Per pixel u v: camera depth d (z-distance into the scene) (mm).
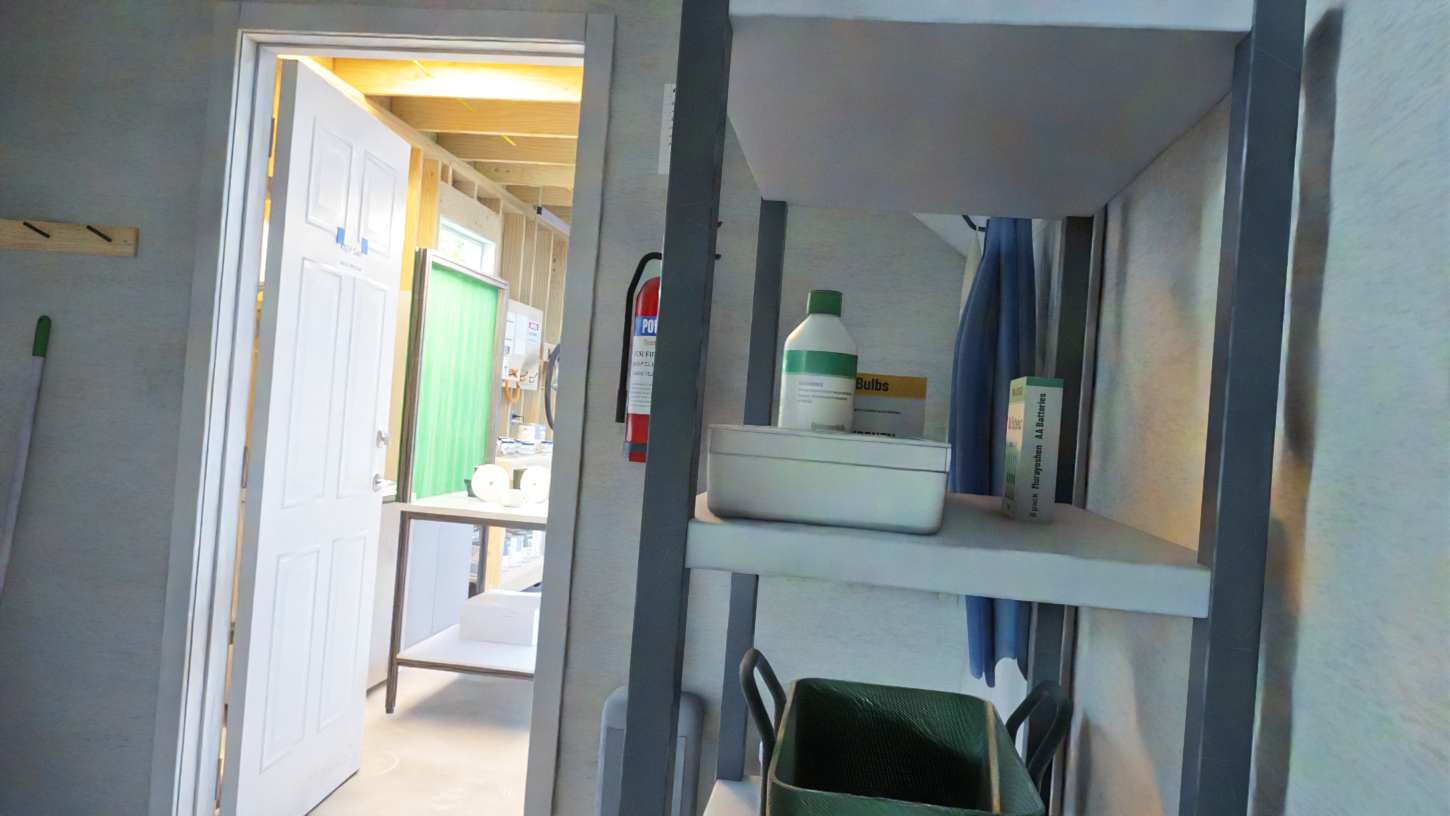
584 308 2301
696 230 655
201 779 2473
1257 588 609
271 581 2646
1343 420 588
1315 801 586
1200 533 638
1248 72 617
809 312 961
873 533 664
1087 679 1142
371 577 3337
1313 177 653
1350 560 567
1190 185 907
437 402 4342
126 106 2465
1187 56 666
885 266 2236
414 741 3689
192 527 2406
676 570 652
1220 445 615
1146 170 1059
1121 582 621
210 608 2472
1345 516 576
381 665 4288
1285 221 611
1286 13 614
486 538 4895
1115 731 1012
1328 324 616
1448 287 492
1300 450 641
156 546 2434
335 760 3158
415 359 3987
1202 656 618
